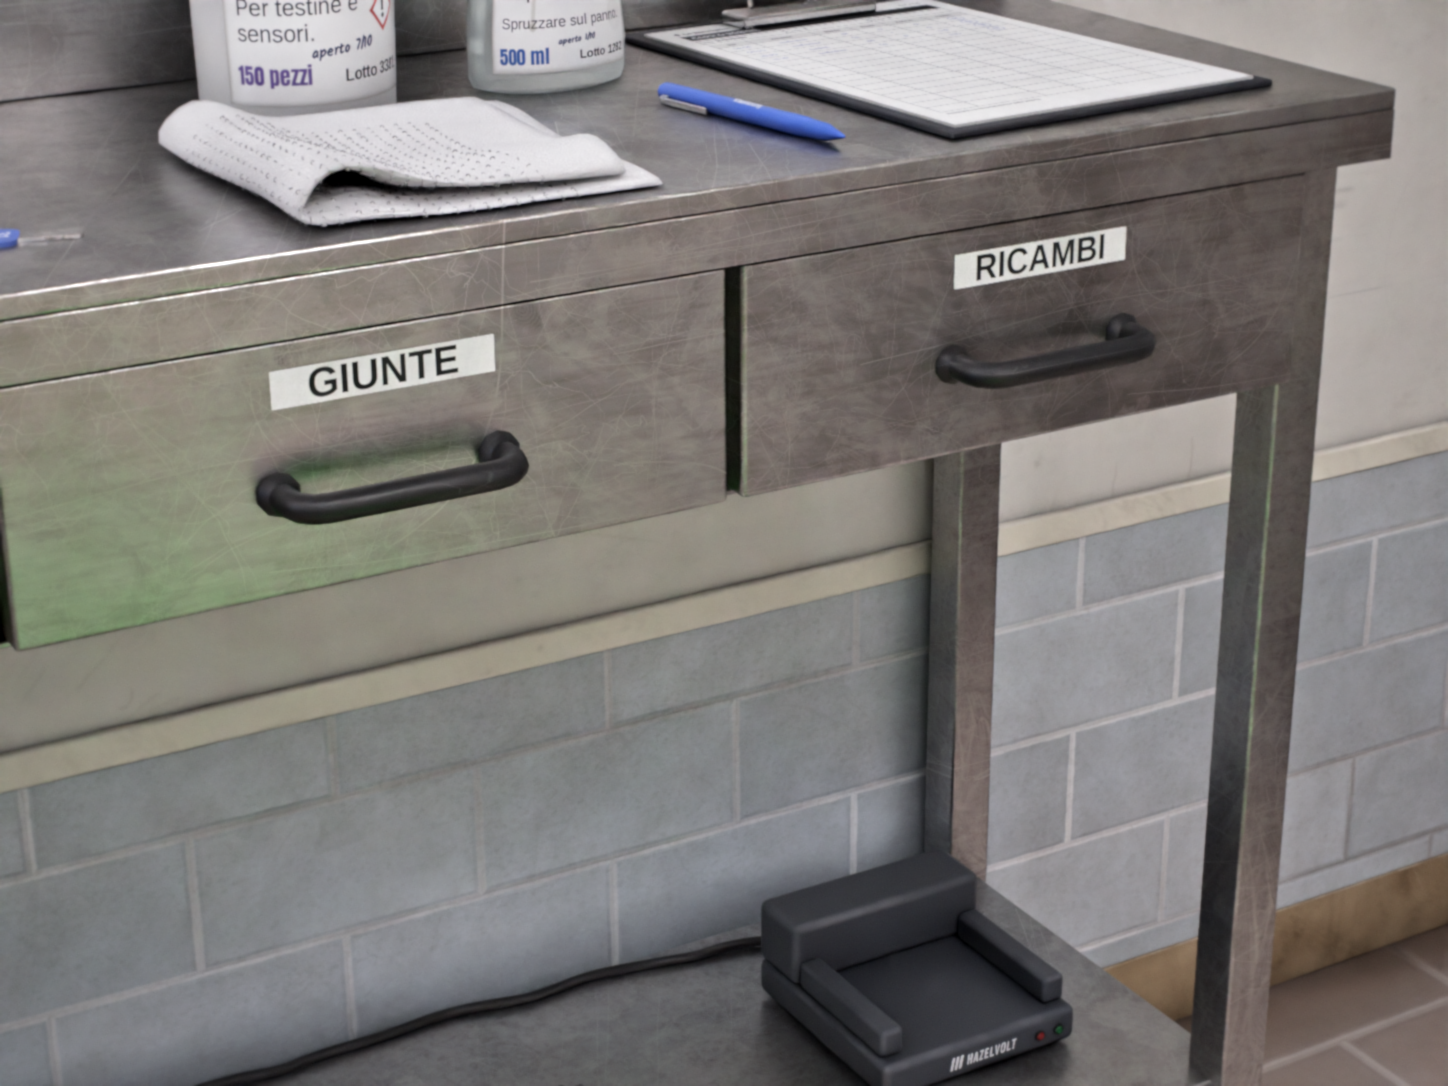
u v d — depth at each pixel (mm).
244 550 1172
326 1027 1733
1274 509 1520
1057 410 1387
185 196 1213
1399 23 1936
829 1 1597
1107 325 1386
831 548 1825
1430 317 2053
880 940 1750
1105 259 1370
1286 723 1585
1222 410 1972
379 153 1239
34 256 1118
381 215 1161
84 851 1600
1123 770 2035
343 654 1654
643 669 1770
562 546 1712
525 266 1184
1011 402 1370
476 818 1740
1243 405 1517
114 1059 1658
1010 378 1318
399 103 1337
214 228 1159
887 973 1742
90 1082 1655
